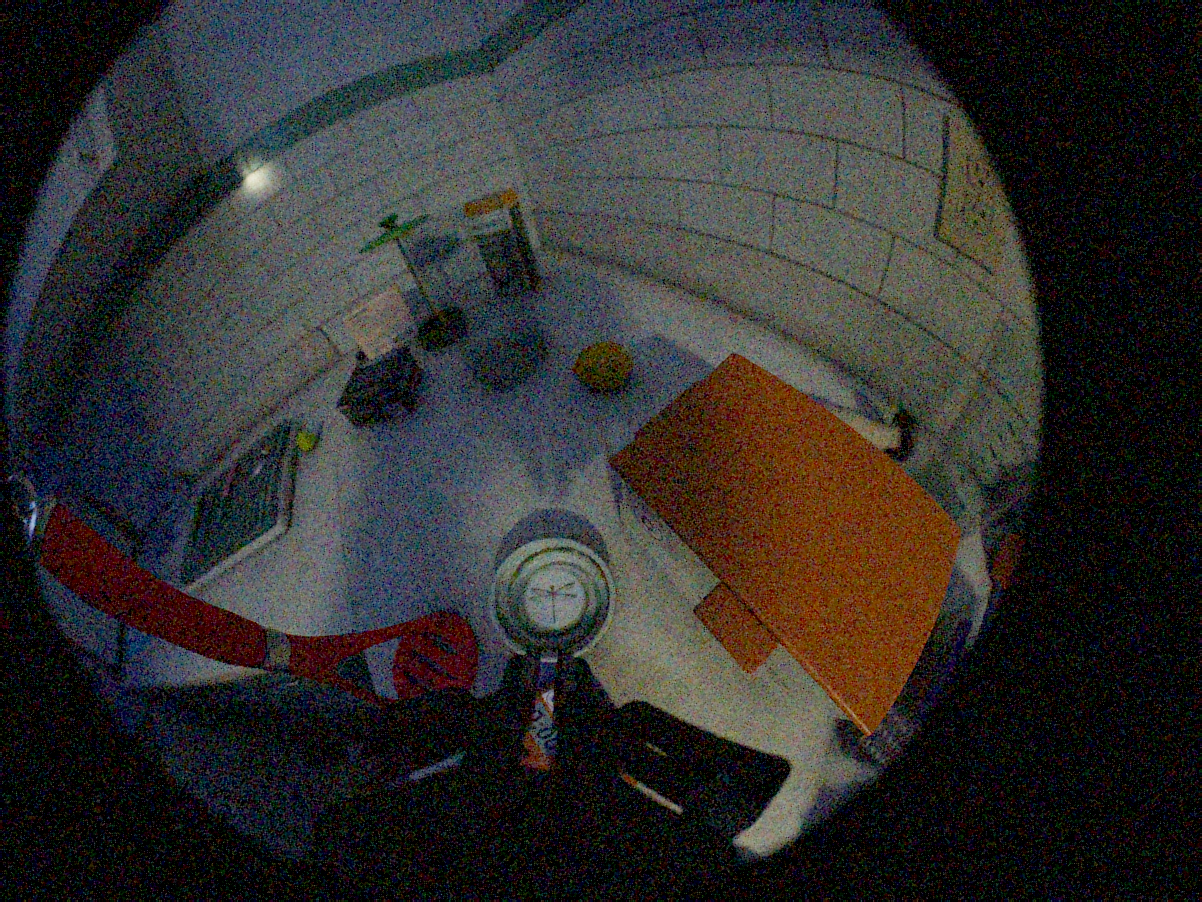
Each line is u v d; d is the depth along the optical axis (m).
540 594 0.197
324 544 0.287
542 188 0.620
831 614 0.059
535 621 0.182
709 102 0.206
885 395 0.181
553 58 0.317
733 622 0.081
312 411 0.521
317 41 0.240
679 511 0.125
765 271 0.285
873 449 0.093
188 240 0.321
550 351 0.418
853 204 0.139
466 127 0.514
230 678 0.160
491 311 0.562
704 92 0.200
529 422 0.337
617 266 0.555
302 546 0.291
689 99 0.223
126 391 0.321
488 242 0.487
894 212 0.098
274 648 0.068
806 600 0.070
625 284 0.494
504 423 0.347
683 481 0.134
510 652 0.174
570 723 0.052
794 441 0.122
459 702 0.059
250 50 0.166
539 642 0.167
